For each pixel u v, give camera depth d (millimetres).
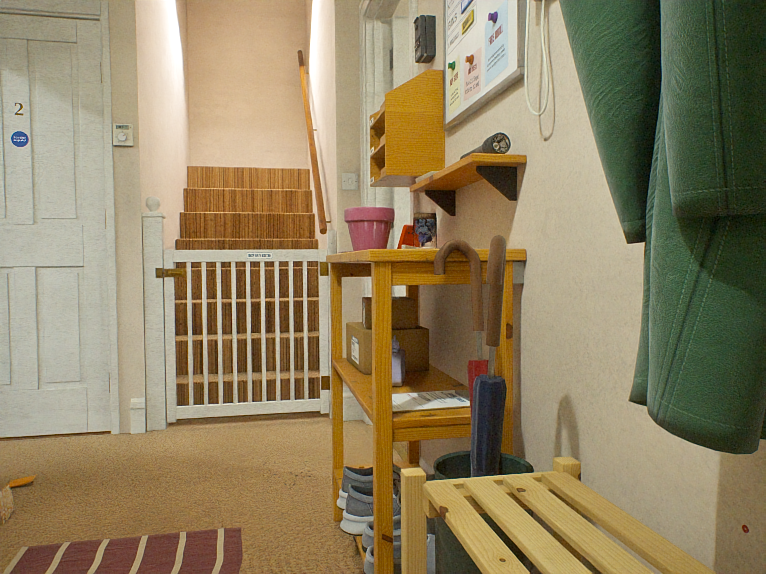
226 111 4922
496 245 856
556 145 1053
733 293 476
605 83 594
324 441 2746
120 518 1939
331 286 1864
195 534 1806
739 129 430
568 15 632
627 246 852
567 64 1013
